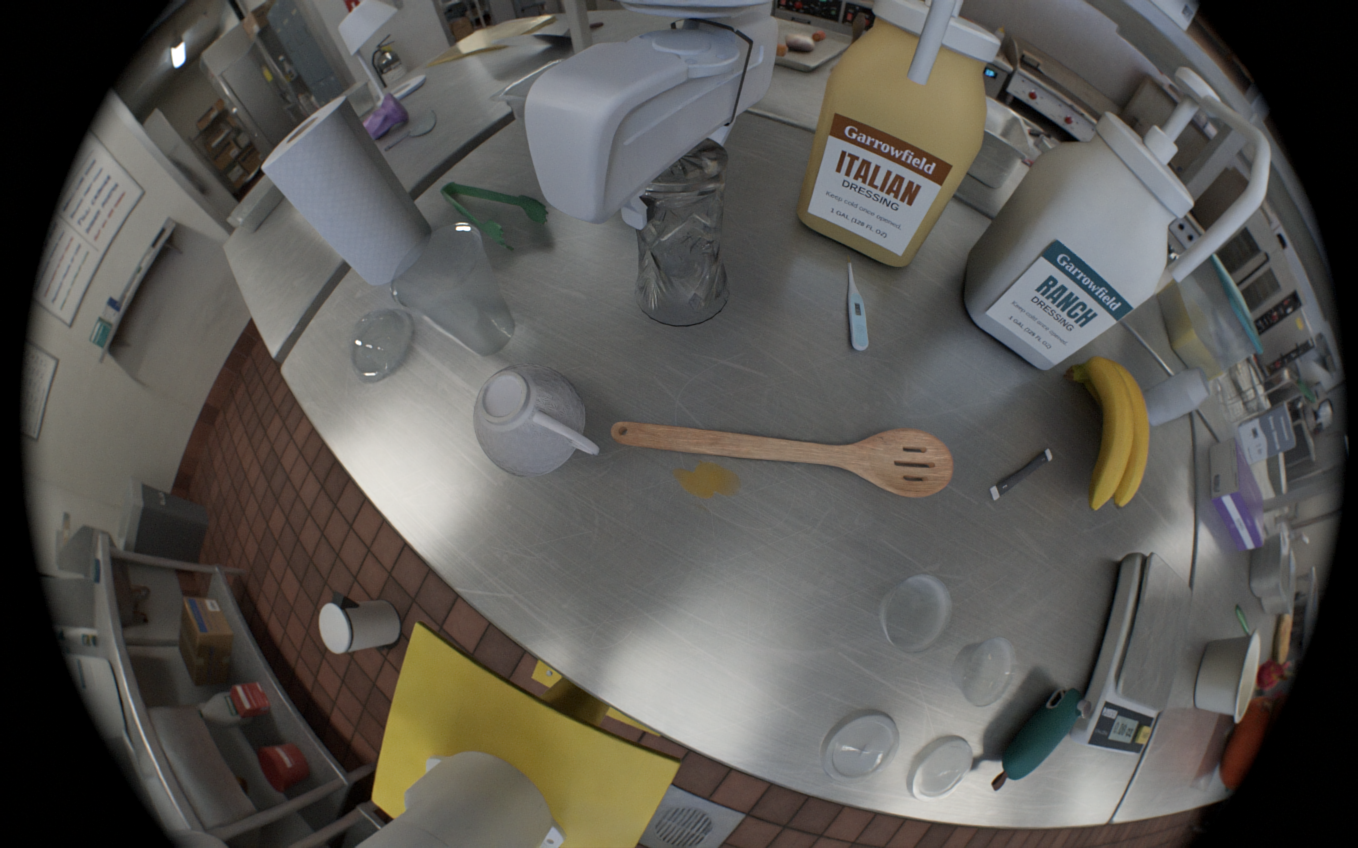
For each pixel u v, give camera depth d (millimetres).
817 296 354
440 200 443
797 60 600
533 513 290
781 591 265
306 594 1043
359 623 836
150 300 654
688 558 276
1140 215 126
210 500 1171
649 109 142
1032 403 309
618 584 271
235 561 1059
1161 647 152
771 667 245
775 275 363
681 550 279
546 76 115
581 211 163
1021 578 251
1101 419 299
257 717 635
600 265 374
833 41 689
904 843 684
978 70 158
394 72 1355
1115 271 169
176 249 706
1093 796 129
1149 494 259
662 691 242
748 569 272
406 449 311
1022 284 252
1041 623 233
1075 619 227
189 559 953
